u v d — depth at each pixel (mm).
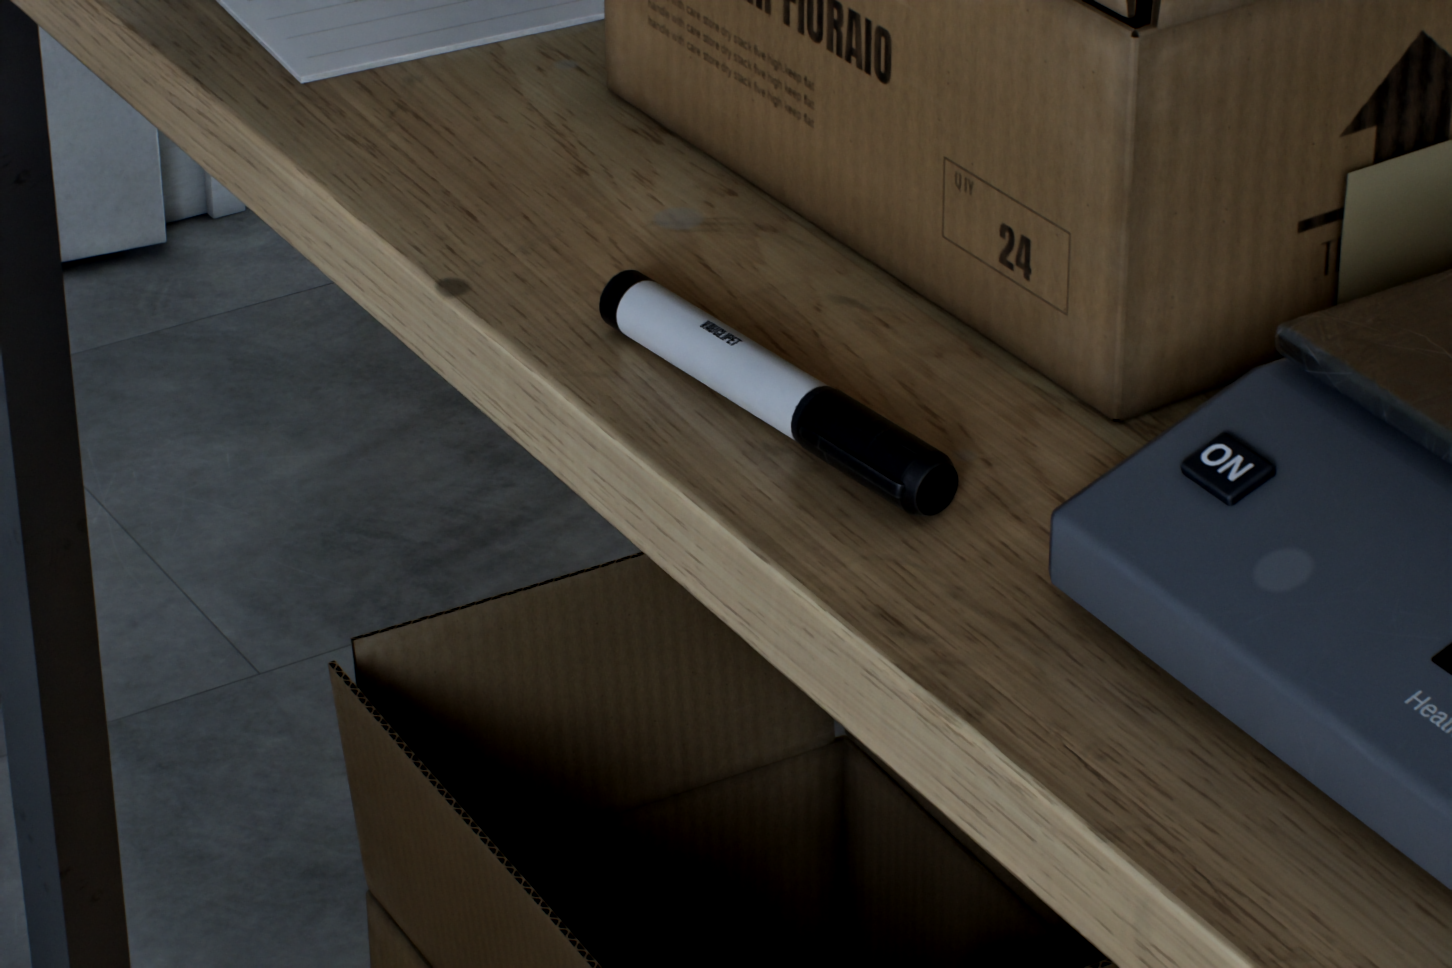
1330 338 979
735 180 1194
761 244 1158
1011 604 987
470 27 1287
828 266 1145
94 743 1726
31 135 1582
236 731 2521
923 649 970
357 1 1306
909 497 1014
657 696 1800
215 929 2342
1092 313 1057
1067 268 1061
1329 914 876
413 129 1226
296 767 2486
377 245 1164
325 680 2572
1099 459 1049
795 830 1871
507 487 2783
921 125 1101
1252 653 919
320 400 2892
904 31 1095
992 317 1098
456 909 1642
